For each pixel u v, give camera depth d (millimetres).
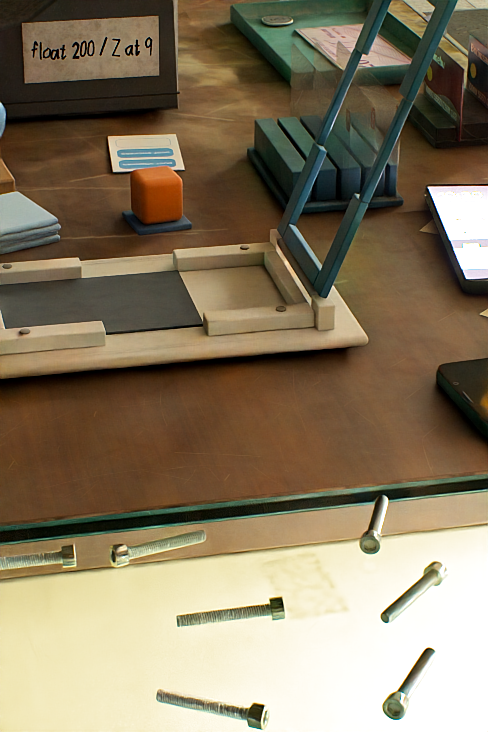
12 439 910
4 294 1040
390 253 1129
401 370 982
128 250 1131
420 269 1107
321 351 1003
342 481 874
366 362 991
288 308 1007
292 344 989
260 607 763
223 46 1534
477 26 4958
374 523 824
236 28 1584
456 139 1308
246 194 1220
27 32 1315
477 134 1307
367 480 875
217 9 1639
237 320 994
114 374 976
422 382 969
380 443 908
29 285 1052
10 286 1050
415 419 931
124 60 1340
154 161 1272
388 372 980
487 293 1071
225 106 1389
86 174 1253
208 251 1079
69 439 910
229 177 1249
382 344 1011
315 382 969
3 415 933
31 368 960
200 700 706
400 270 1105
